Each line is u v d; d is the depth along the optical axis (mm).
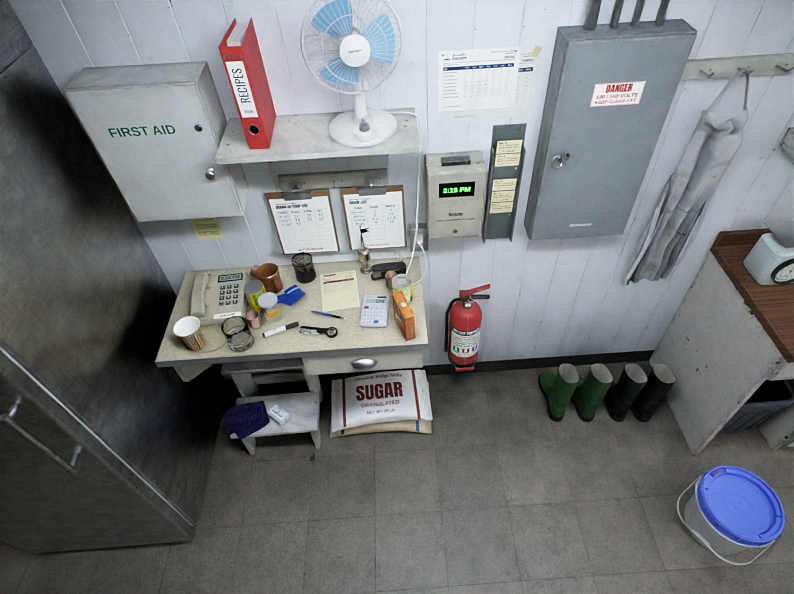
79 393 1508
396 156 1753
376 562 2160
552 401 2518
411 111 1601
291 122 1579
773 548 2149
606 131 1604
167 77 1410
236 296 1919
